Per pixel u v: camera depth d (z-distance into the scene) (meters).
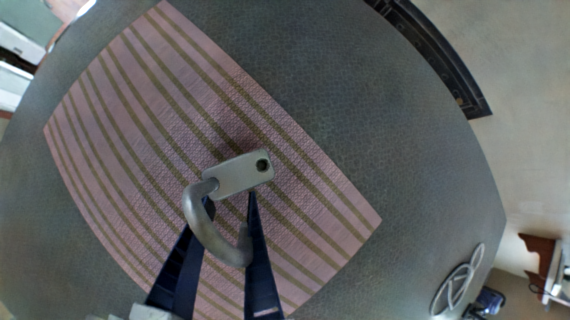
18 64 0.538
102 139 0.182
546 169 0.303
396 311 0.248
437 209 0.276
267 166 0.169
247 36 0.232
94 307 0.149
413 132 0.272
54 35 0.737
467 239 0.301
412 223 0.261
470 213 0.305
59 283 0.135
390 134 0.261
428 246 0.268
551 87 0.176
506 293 0.959
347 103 0.251
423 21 0.405
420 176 0.269
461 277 0.283
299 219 0.223
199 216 0.072
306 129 0.237
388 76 0.271
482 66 0.350
